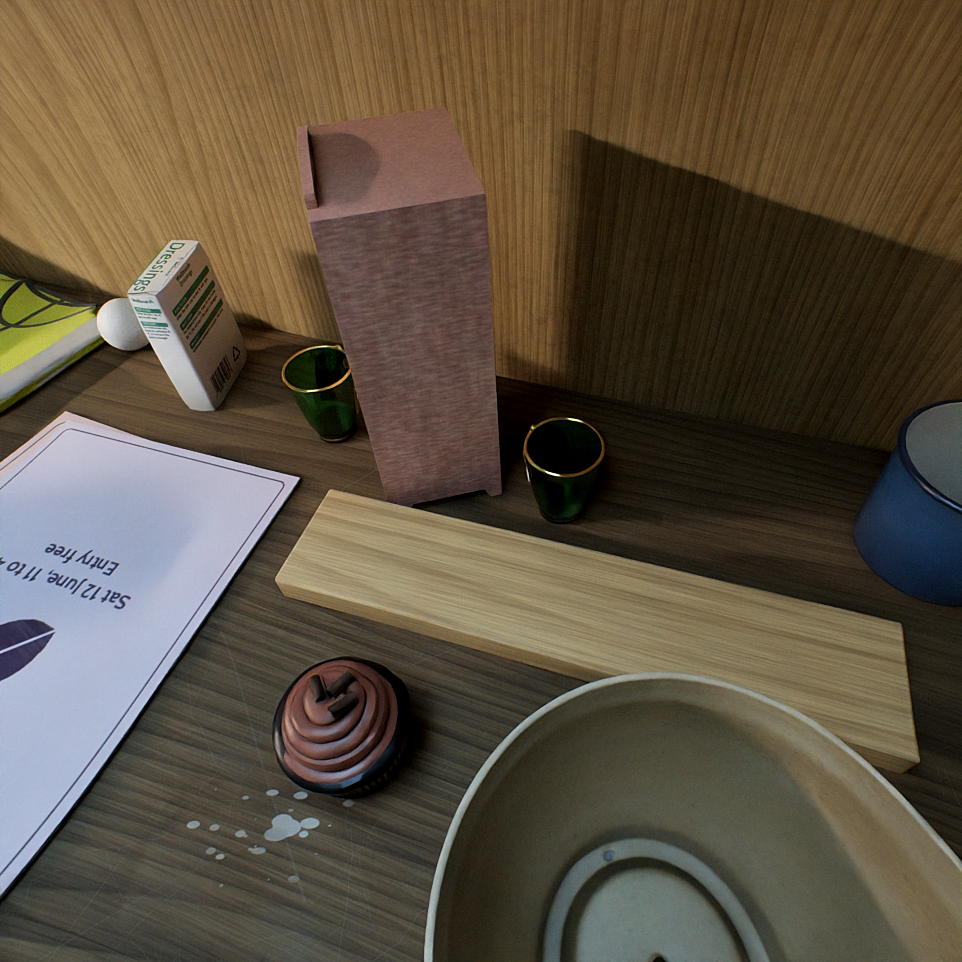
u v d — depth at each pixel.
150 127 0.457
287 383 0.426
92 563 0.410
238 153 0.446
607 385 0.483
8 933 0.296
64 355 0.535
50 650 0.372
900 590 0.369
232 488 0.444
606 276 0.416
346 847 0.302
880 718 0.308
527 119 0.362
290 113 0.410
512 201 0.401
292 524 0.427
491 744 0.329
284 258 0.502
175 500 0.440
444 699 0.345
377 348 0.323
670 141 0.345
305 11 0.363
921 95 0.301
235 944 0.282
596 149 0.361
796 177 0.337
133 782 0.327
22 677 0.363
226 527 0.422
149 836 0.311
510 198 0.400
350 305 0.302
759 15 0.297
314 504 0.437
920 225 0.336
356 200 0.279
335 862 0.299
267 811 0.314
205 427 0.491
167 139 0.459
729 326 0.413
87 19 0.419
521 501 0.429
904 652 0.329
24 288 0.616
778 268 0.375
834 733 0.305
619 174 0.367
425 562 0.378
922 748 0.318
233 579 0.401
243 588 0.397
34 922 0.297
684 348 0.436
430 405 0.359
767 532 0.403
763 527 0.405
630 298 0.422
